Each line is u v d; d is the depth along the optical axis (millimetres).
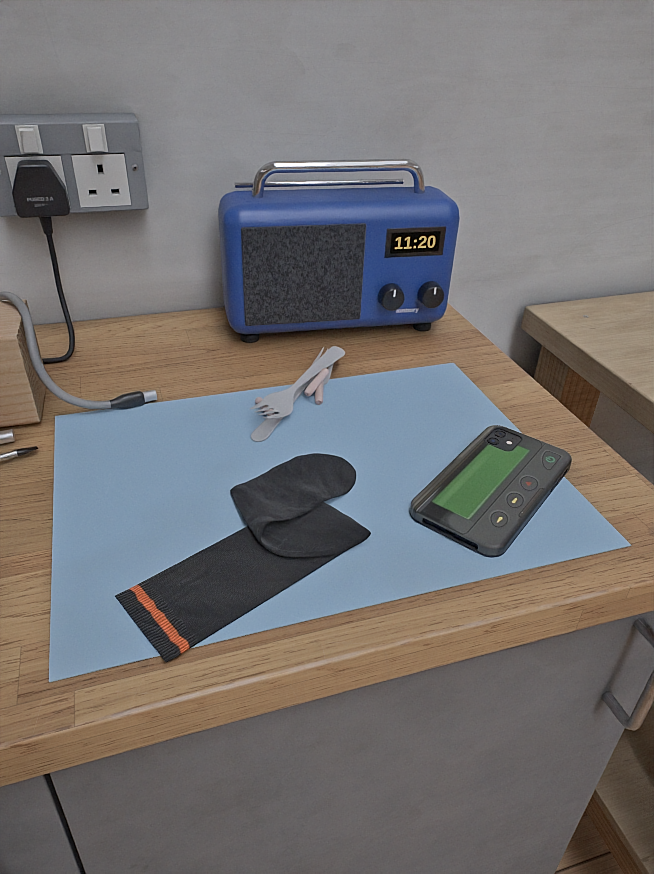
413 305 765
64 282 770
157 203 753
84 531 502
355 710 493
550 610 461
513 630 461
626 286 1032
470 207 876
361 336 787
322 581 468
